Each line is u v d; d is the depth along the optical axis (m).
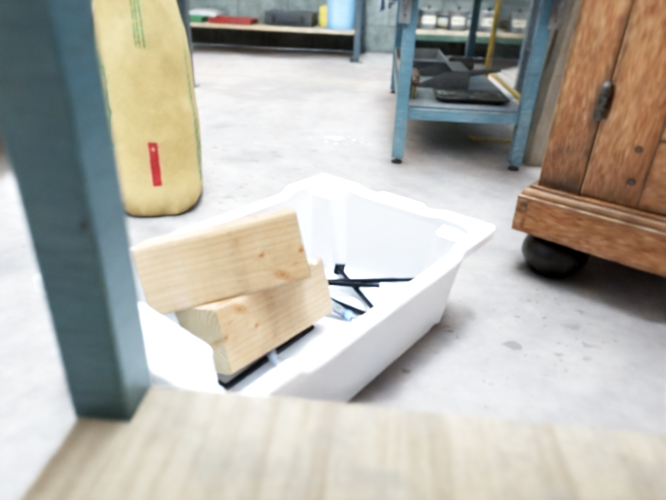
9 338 0.756
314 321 0.756
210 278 0.642
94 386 0.335
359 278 0.883
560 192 0.890
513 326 0.828
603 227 0.847
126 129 1.079
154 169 1.119
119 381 0.332
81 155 0.266
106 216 0.295
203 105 2.203
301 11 3.730
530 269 1.001
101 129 0.283
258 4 4.093
